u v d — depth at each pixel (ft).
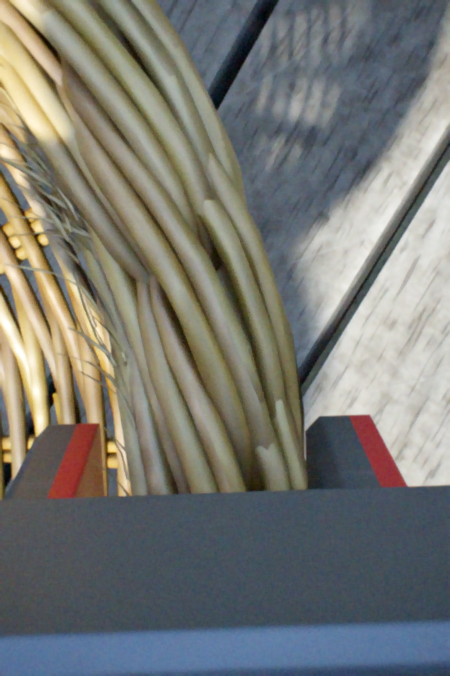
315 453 0.504
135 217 0.453
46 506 0.331
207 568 0.295
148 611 0.276
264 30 1.326
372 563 0.295
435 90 1.269
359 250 1.307
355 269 1.311
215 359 0.452
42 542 0.310
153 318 0.470
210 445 0.455
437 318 1.283
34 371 0.719
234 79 1.395
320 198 1.317
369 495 0.332
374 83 1.289
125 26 0.458
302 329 1.333
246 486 0.461
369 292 1.307
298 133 1.320
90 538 0.312
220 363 0.453
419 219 1.282
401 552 0.300
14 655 0.266
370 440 0.501
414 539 0.307
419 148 1.279
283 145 1.326
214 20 1.339
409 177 1.285
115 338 0.483
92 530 0.316
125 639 0.267
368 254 1.307
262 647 0.267
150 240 0.451
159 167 0.453
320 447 0.505
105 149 0.461
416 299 1.289
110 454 0.704
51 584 0.289
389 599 0.279
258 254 0.465
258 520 0.319
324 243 1.319
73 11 0.450
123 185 0.456
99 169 0.457
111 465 0.702
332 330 1.371
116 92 0.451
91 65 0.450
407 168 1.284
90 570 0.296
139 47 0.458
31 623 0.273
